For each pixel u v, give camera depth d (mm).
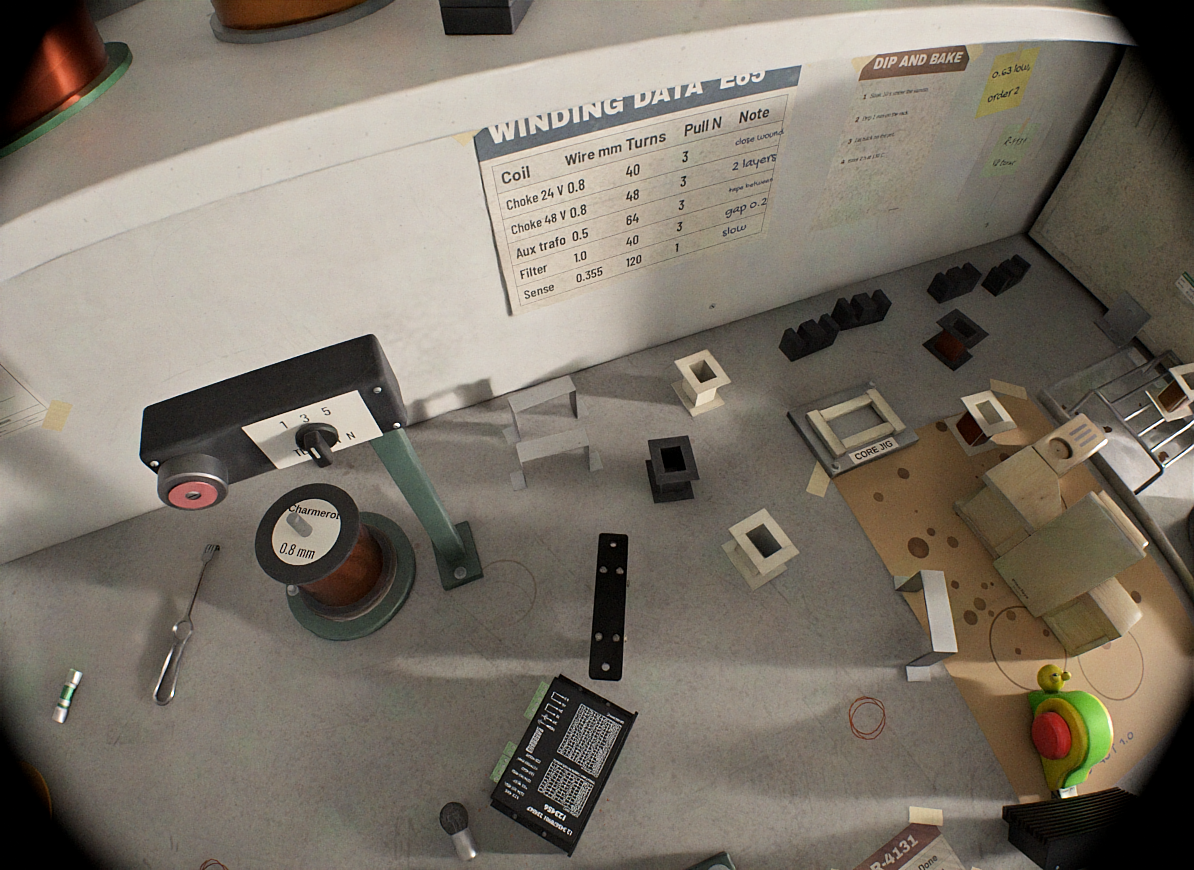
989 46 528
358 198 435
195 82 198
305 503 491
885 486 603
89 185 162
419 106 186
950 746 461
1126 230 661
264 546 470
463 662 518
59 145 181
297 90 186
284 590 559
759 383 685
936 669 498
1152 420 634
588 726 456
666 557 569
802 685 498
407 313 541
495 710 495
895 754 461
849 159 589
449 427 663
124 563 576
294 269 460
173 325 453
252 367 519
